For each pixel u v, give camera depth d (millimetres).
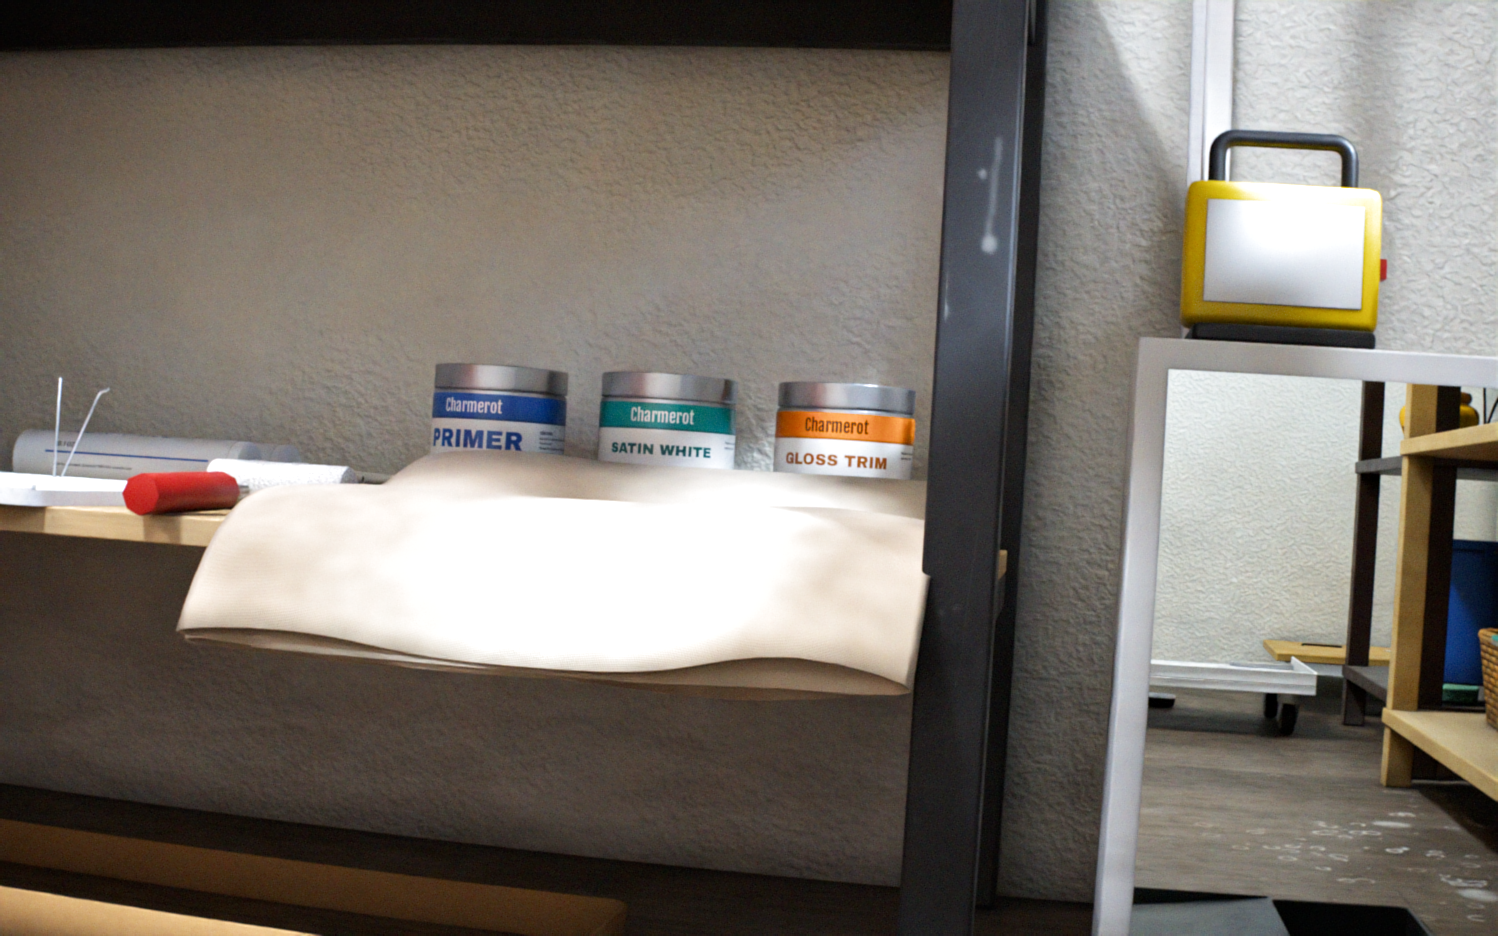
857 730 1525
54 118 1668
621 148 1570
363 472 1497
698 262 1556
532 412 1385
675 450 1351
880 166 1531
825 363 1535
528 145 1584
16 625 1664
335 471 1217
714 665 925
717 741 1545
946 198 945
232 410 1628
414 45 1605
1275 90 1475
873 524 996
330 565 978
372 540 991
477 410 1374
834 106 1538
